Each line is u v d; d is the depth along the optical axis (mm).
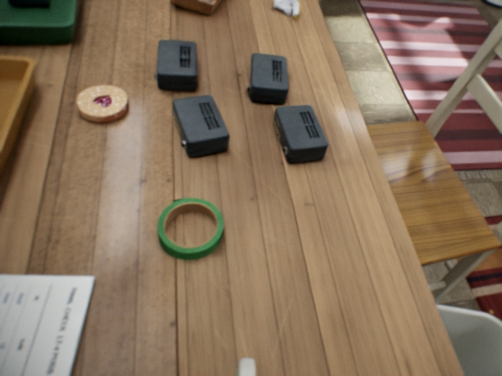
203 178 614
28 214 530
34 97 648
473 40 2467
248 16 892
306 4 966
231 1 915
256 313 508
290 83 783
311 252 573
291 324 508
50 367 426
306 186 641
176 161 624
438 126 1208
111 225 542
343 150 703
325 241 588
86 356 446
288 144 640
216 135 620
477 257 1092
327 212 619
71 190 562
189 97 658
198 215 575
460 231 1006
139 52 757
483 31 2557
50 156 592
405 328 532
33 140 599
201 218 573
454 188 1089
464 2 2763
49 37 709
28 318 450
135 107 674
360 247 593
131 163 607
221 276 528
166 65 693
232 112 708
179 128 637
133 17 816
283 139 659
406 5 2576
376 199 651
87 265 505
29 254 500
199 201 567
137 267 515
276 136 693
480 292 1431
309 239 585
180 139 651
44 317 454
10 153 579
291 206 613
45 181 566
